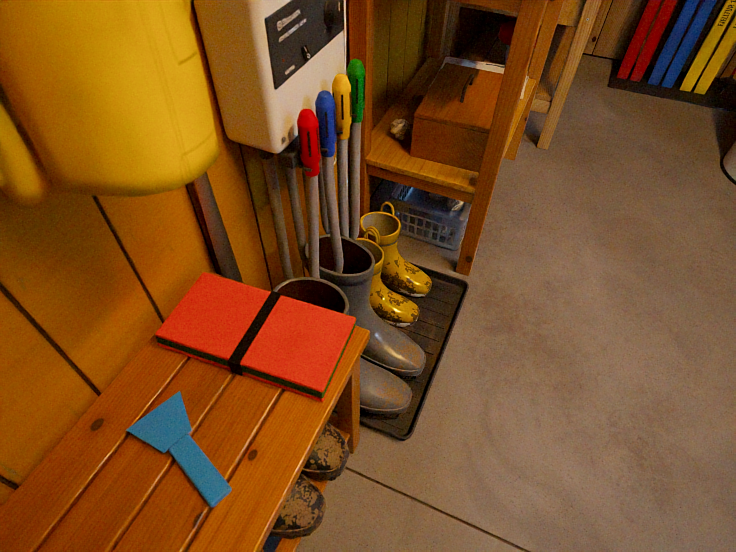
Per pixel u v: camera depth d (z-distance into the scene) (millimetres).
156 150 404
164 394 715
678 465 1111
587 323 1367
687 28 2227
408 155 1325
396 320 1313
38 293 578
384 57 1390
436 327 1342
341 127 871
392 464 1097
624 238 1596
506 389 1226
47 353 618
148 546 586
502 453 1119
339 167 948
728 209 1701
